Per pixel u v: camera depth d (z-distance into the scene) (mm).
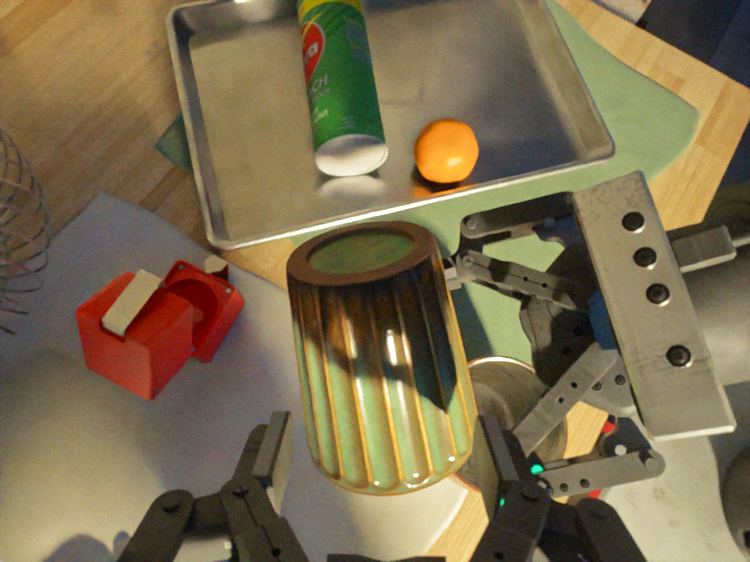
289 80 508
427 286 191
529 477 161
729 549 535
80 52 506
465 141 441
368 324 183
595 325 220
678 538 535
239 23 524
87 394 402
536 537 132
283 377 419
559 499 404
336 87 431
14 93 486
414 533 388
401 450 203
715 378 153
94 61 504
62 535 371
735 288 194
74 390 403
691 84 549
